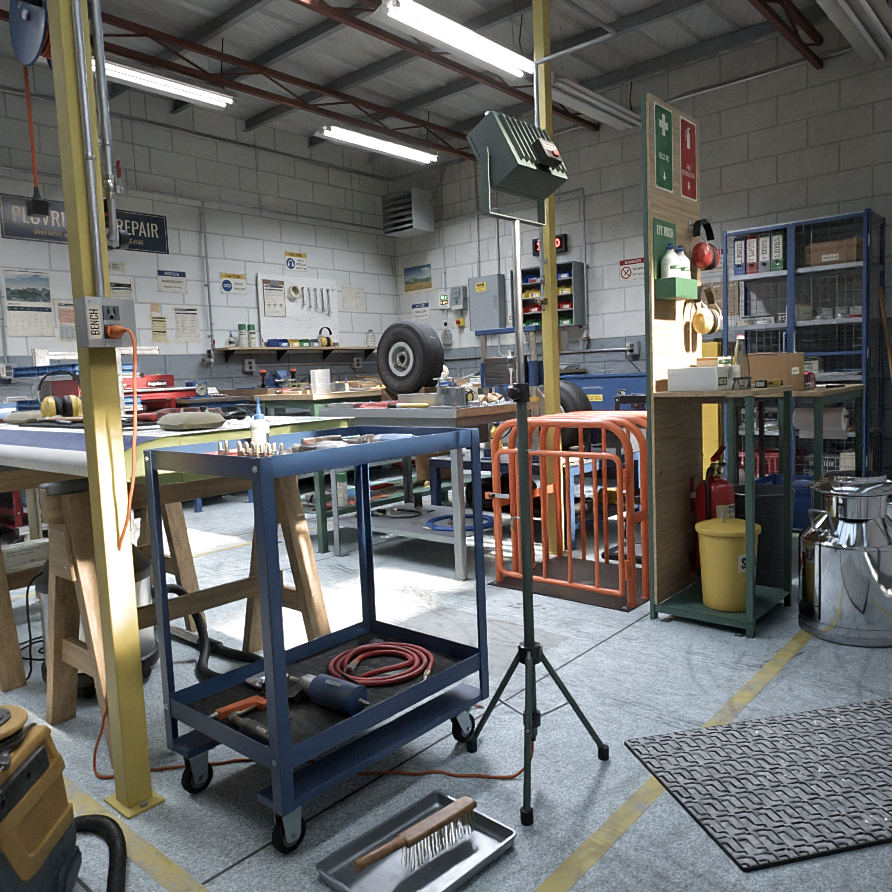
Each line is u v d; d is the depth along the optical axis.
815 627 2.538
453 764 1.821
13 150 4.996
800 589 2.618
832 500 2.526
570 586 3.067
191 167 5.980
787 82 5.127
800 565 2.611
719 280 5.562
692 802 1.609
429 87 5.792
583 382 5.814
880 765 1.725
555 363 3.754
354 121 5.660
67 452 1.882
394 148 5.951
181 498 2.177
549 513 3.839
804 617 2.592
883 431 4.947
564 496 3.881
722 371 2.613
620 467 2.866
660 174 2.692
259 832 1.580
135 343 1.506
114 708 1.669
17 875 1.227
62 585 2.016
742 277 5.012
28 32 1.656
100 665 1.873
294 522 2.399
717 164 5.491
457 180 7.109
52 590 2.016
